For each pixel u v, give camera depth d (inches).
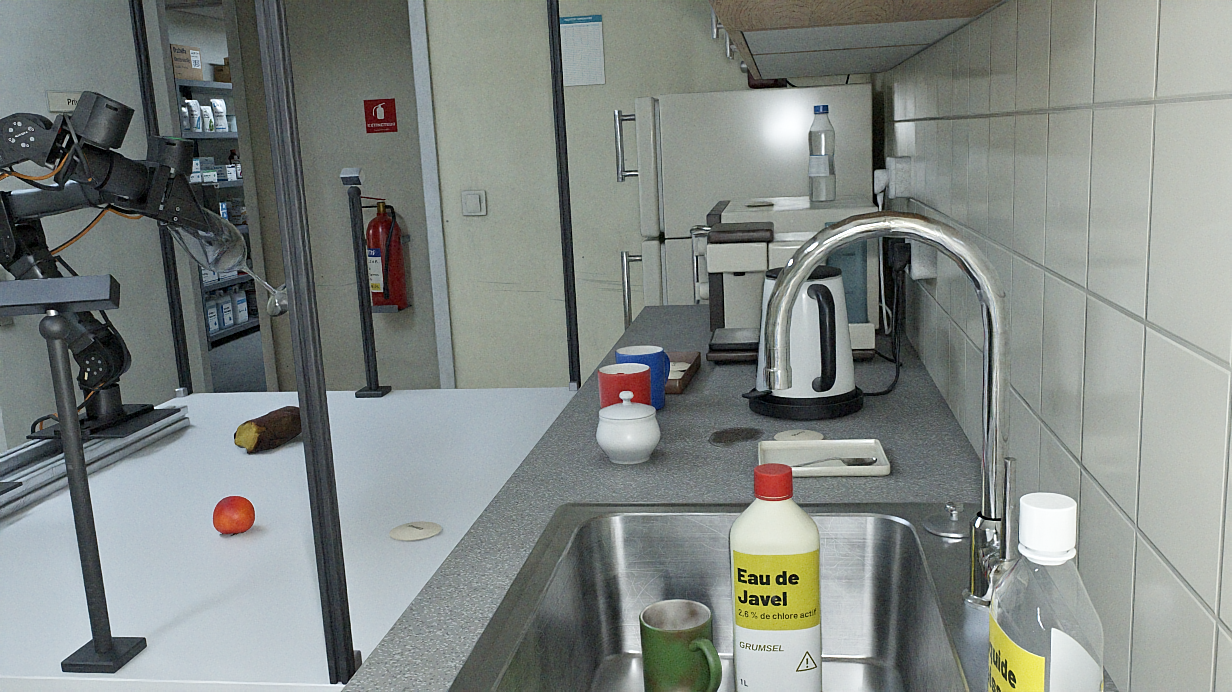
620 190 136.55
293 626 47.01
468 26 135.23
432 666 36.35
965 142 58.17
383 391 90.06
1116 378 32.20
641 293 138.78
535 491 54.05
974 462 55.12
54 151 59.70
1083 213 35.40
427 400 87.88
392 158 196.57
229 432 80.83
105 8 130.96
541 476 56.43
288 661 43.79
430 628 39.23
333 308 203.96
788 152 108.33
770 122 108.01
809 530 43.01
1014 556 35.98
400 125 195.15
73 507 43.17
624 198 136.68
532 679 38.84
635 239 137.51
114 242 132.36
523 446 73.13
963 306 59.96
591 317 140.35
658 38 132.20
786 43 63.22
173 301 93.00
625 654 50.61
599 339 140.78
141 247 137.16
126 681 42.96
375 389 90.51
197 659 44.37
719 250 79.40
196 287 151.50
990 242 51.64
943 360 68.14
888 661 48.44
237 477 69.35
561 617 43.89
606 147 135.73
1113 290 32.32
